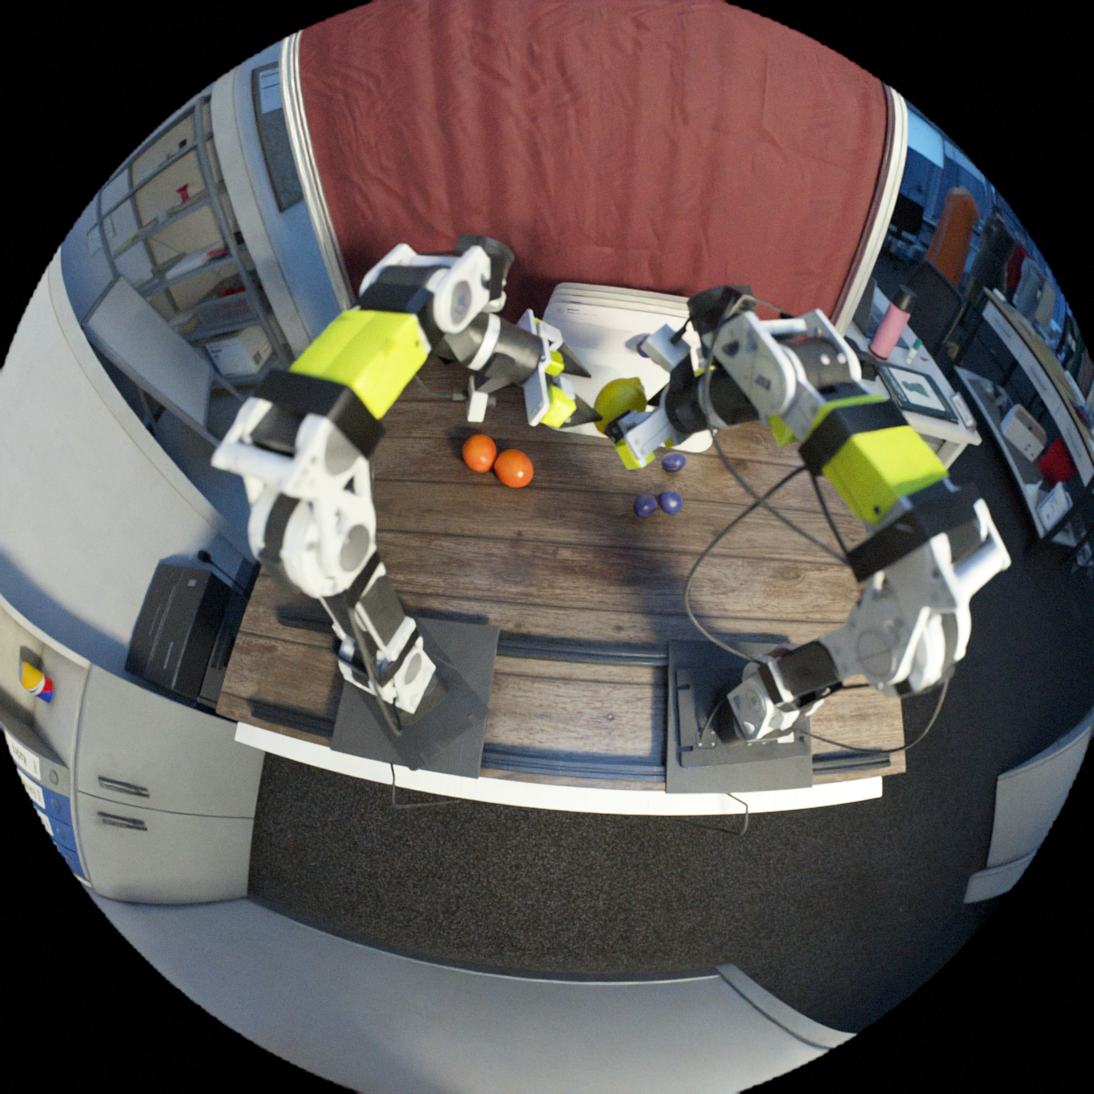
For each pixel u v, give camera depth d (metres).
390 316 0.273
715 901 1.019
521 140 0.543
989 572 0.176
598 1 0.262
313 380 0.235
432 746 0.512
